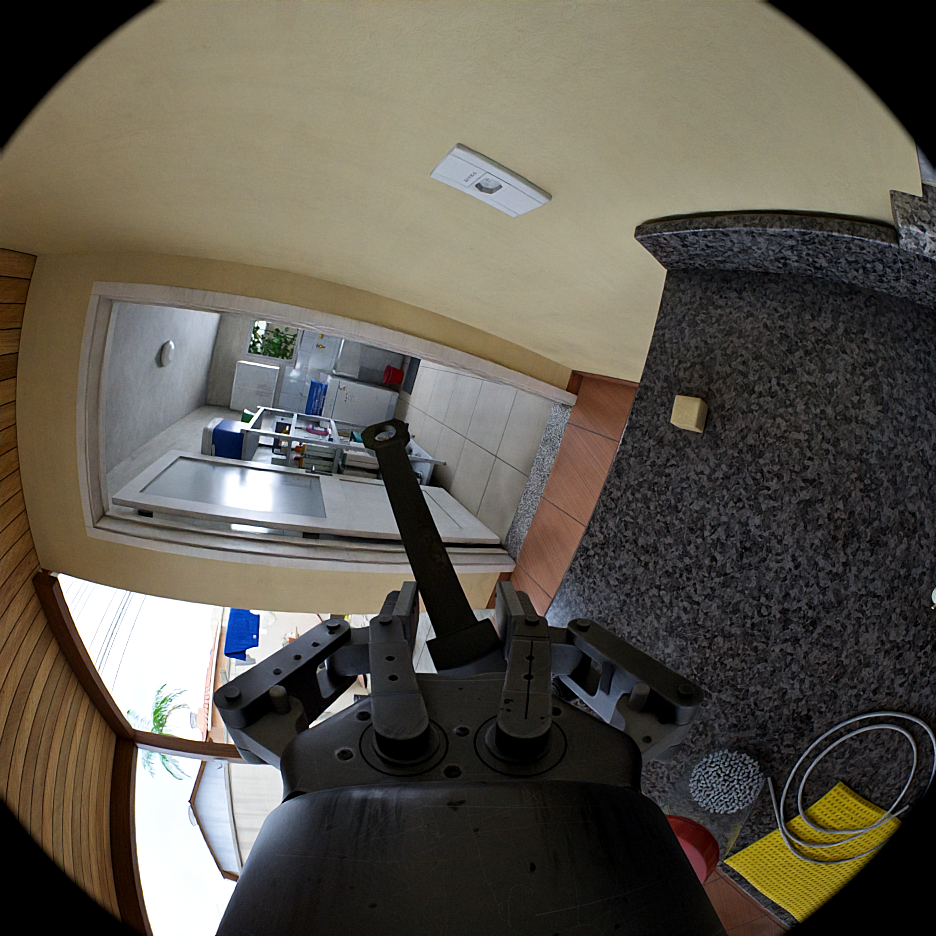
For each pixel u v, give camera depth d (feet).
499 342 4.333
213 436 6.396
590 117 0.458
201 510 3.948
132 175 0.613
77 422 2.180
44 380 1.731
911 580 0.223
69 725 1.612
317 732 0.191
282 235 1.805
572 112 0.461
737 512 0.734
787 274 0.555
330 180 1.037
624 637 0.989
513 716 0.194
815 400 0.533
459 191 1.033
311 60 0.317
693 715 0.194
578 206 0.911
